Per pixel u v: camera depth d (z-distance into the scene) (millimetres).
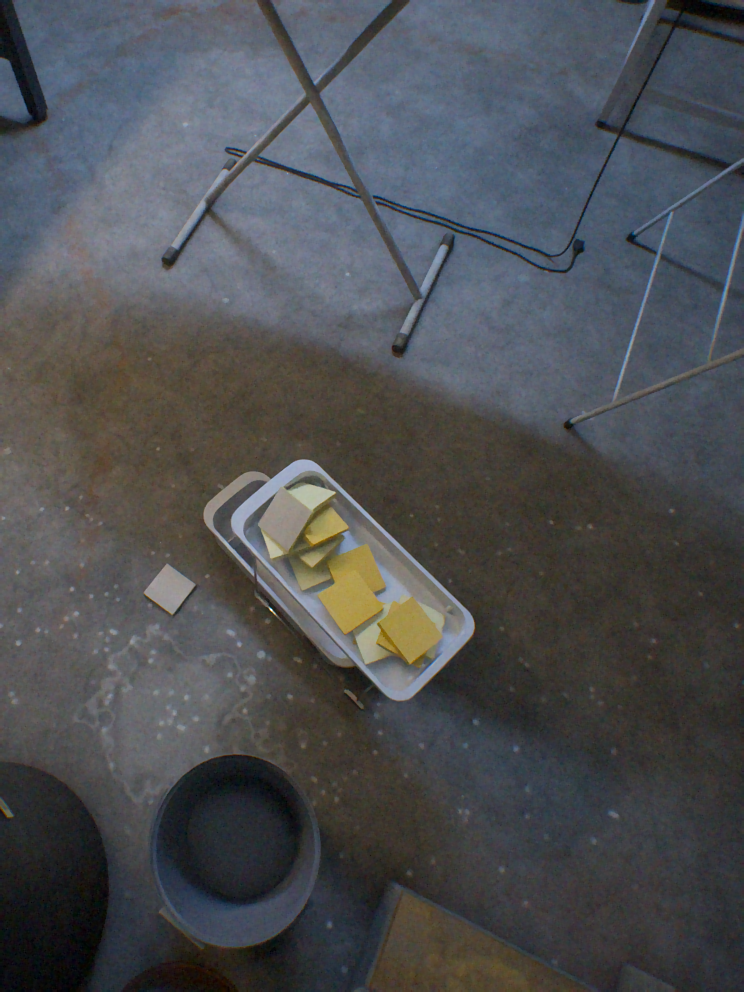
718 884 1200
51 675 1358
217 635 1386
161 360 1656
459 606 1078
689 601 1404
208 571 1441
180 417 1592
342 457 1546
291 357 1656
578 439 1558
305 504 1129
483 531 1471
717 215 1825
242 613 1404
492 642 1375
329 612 1094
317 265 1770
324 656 1323
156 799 1265
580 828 1238
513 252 1775
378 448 1554
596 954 1160
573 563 1440
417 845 1230
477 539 1463
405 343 1646
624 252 1777
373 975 1006
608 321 1689
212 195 1794
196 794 1212
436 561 1444
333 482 1166
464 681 1345
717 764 1279
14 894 774
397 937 1014
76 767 1289
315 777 1277
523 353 1654
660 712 1317
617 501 1495
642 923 1178
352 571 1120
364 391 1615
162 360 1656
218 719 1321
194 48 2120
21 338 1686
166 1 2215
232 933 1002
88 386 1628
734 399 1596
